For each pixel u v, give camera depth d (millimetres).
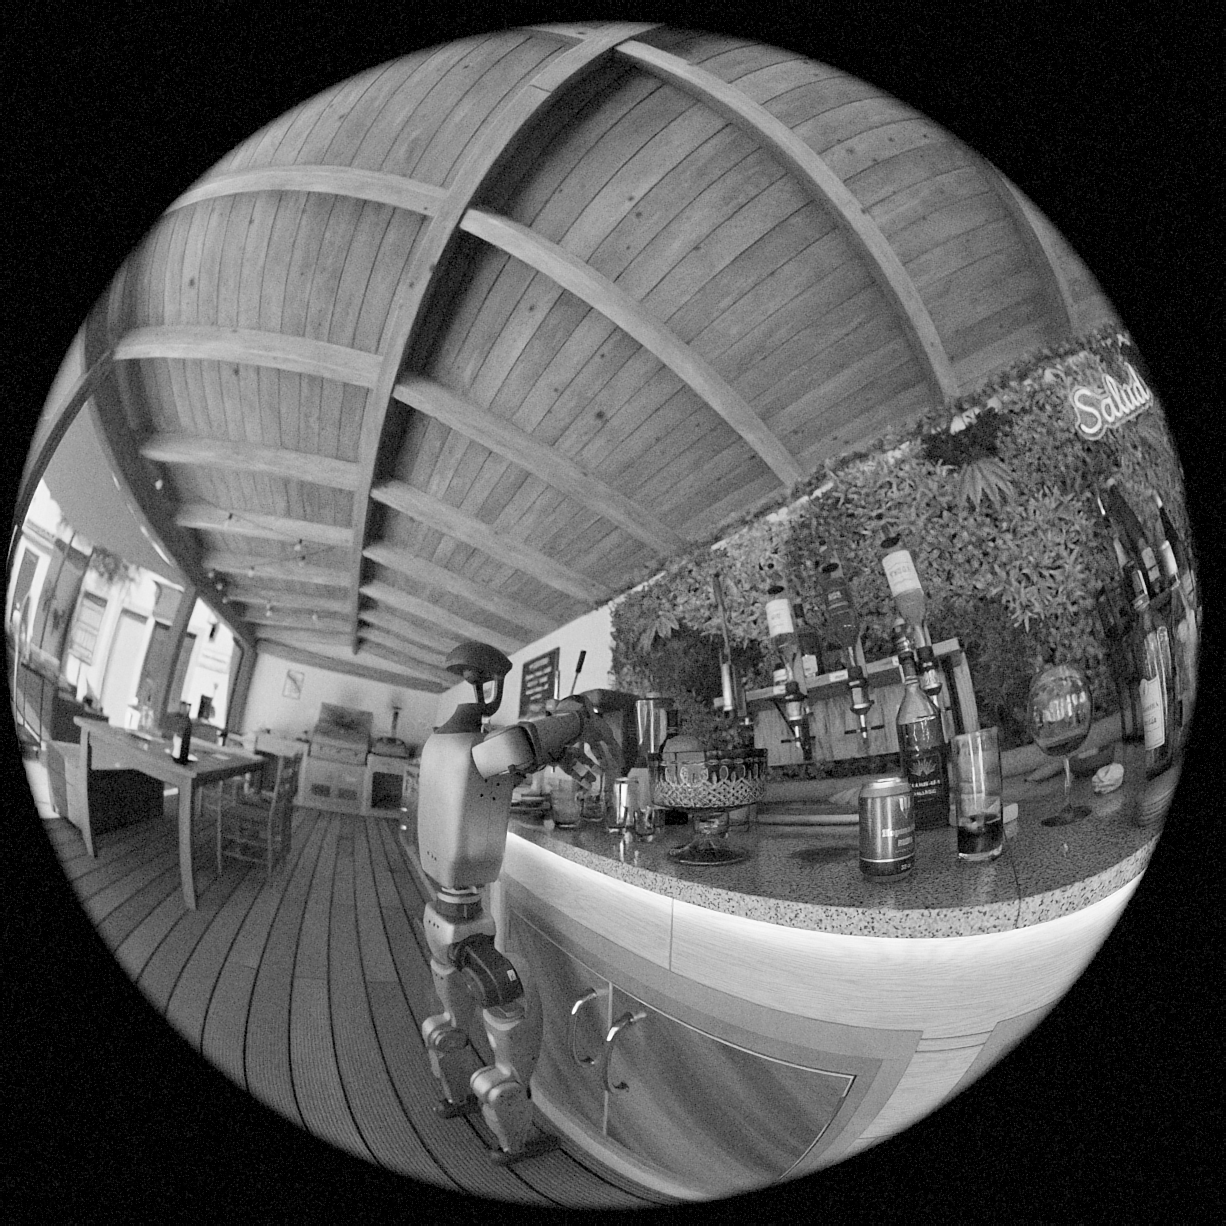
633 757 1202
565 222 767
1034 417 507
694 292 948
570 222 766
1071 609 429
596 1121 261
